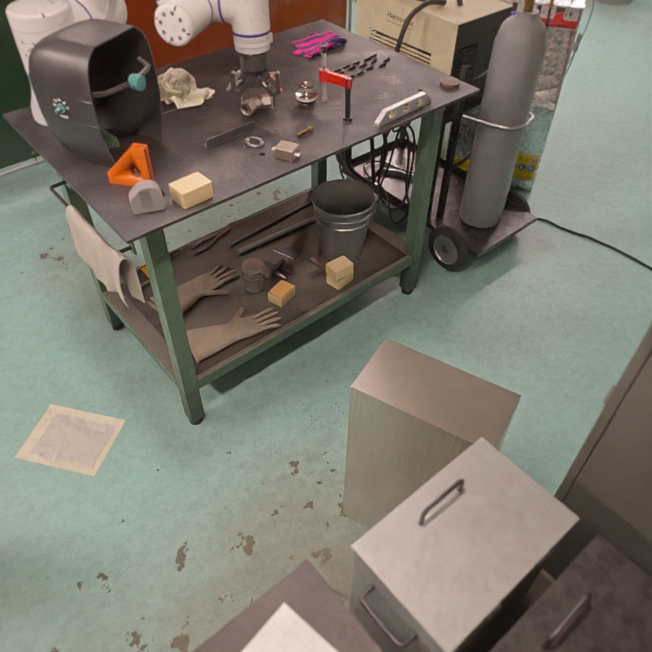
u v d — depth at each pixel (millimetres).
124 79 1604
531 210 2912
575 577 886
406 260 2317
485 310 2429
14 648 1551
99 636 1572
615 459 996
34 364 2213
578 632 834
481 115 2260
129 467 1919
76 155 1567
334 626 822
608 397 951
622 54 4222
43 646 1555
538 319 2396
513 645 822
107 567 1697
